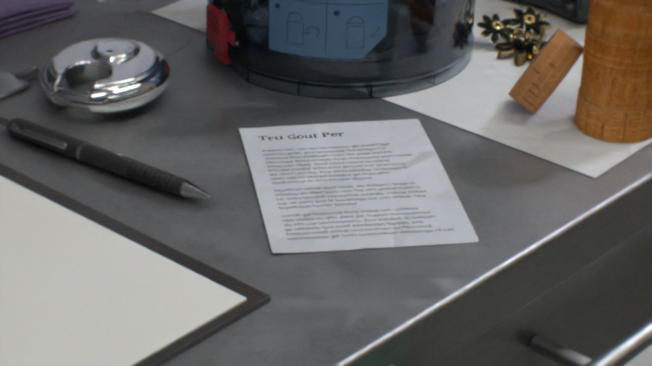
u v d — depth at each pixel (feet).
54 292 2.198
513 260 2.339
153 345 2.087
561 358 2.634
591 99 2.679
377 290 2.250
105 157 2.536
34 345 2.081
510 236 2.397
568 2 3.156
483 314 2.319
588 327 2.821
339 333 2.150
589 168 2.598
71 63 2.758
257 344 2.121
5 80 2.831
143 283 2.224
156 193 2.491
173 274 2.248
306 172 2.563
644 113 2.664
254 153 2.617
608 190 2.537
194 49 3.004
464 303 2.266
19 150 2.612
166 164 2.580
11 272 2.242
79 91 2.703
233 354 2.099
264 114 2.757
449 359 2.487
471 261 2.329
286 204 2.465
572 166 2.603
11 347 2.075
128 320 2.139
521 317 2.620
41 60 2.941
